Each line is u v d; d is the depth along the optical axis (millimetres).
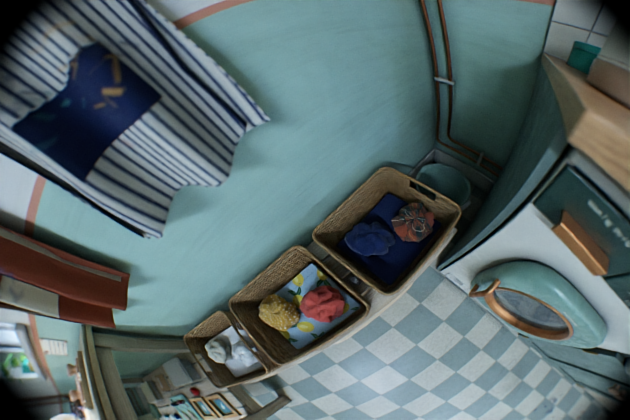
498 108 410
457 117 641
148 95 120
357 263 637
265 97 299
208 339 599
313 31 223
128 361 379
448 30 253
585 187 54
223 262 512
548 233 141
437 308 683
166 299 427
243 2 105
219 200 389
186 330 592
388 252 570
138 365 458
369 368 622
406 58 394
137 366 455
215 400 409
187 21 90
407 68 430
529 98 248
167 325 488
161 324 461
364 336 726
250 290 561
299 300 577
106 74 53
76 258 142
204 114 227
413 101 568
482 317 561
